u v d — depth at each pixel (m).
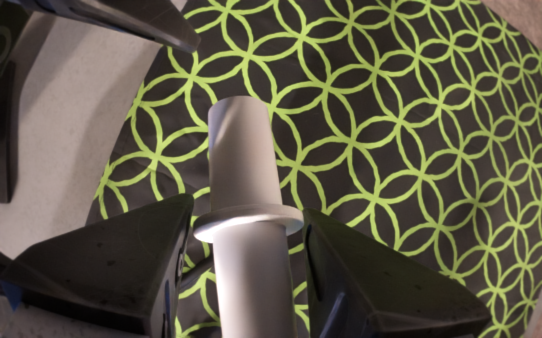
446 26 0.357
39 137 0.323
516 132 0.352
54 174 0.322
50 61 0.330
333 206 0.333
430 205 0.338
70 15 0.074
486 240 0.339
